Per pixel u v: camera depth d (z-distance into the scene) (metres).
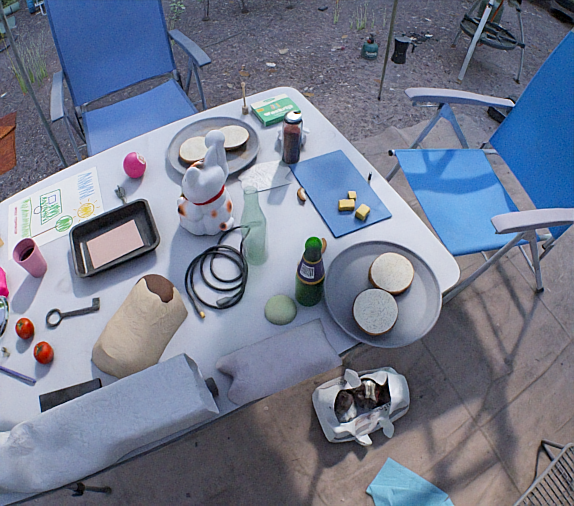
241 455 1.278
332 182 1.010
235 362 0.722
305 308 0.830
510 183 2.013
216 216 0.876
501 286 1.662
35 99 1.245
